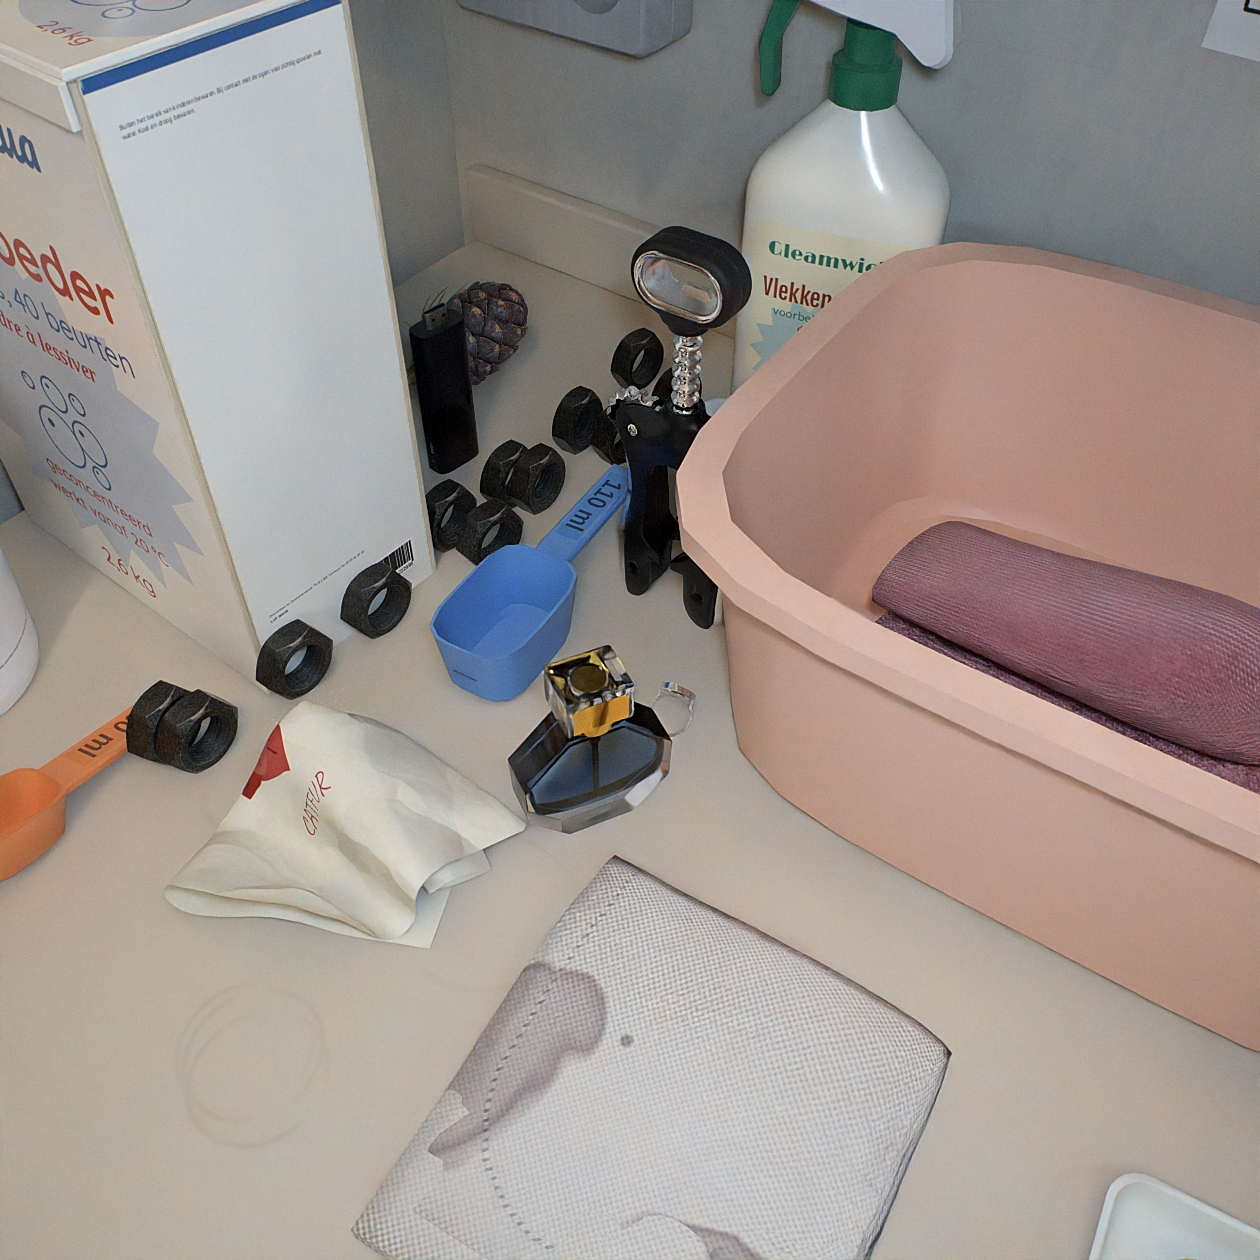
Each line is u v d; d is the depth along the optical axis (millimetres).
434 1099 403
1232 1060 415
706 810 486
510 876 464
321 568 516
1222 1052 417
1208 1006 405
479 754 506
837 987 426
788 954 435
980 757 382
